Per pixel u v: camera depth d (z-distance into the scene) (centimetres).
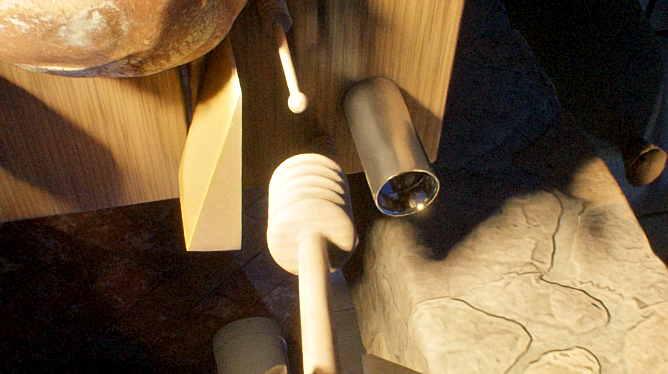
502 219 101.6
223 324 215.7
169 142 60.1
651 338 89.4
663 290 94.5
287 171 18.2
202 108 56.1
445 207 102.5
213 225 55.6
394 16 56.0
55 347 206.2
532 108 116.4
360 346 241.4
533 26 144.7
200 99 56.9
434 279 94.4
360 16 55.3
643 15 140.7
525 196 104.0
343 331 232.5
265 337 213.0
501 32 129.7
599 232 100.4
